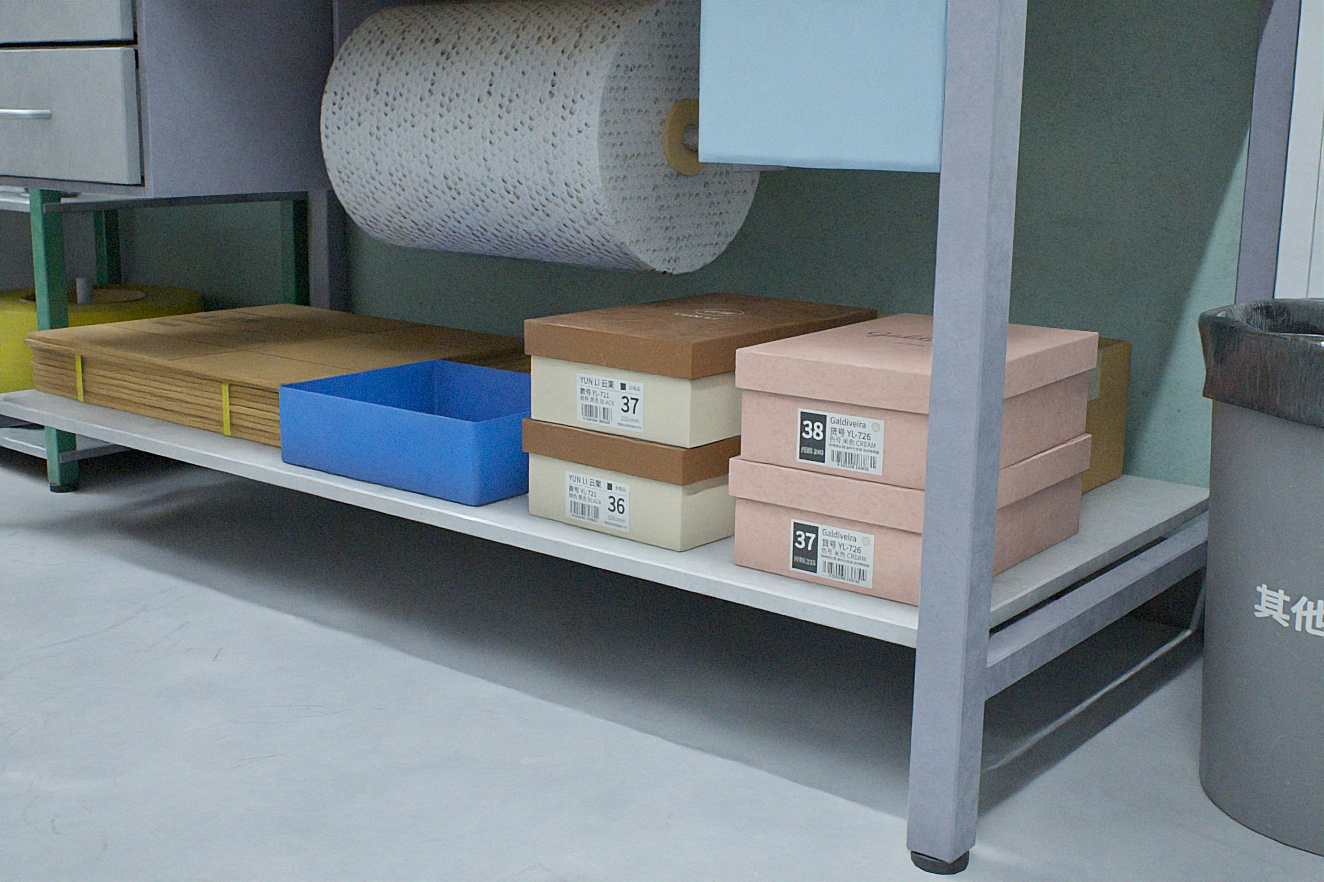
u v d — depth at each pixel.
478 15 1.636
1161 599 1.754
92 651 1.626
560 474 1.485
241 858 1.192
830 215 1.948
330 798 1.296
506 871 1.179
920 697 1.166
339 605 1.784
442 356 1.939
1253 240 1.583
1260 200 1.572
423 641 1.671
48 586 1.836
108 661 1.598
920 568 1.252
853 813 1.282
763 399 1.317
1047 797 1.316
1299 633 1.191
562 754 1.390
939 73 1.135
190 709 1.478
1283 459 1.178
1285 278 1.472
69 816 1.255
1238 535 1.233
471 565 1.942
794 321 1.489
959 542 1.125
